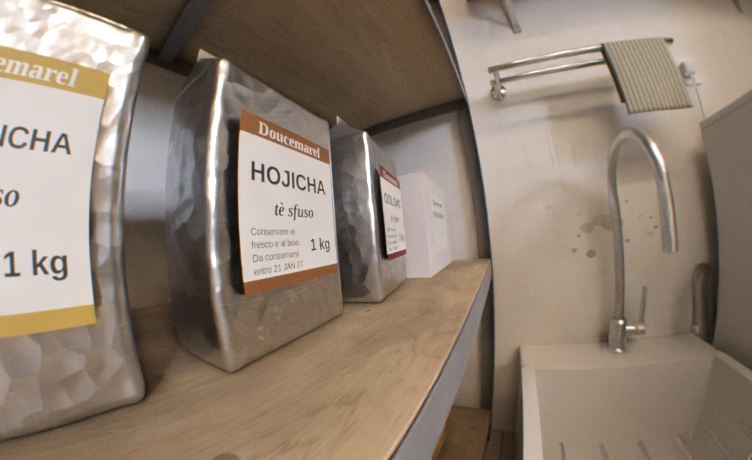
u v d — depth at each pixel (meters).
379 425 0.082
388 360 0.141
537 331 0.547
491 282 0.597
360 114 0.693
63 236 0.060
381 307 0.266
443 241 0.536
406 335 0.179
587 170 0.486
